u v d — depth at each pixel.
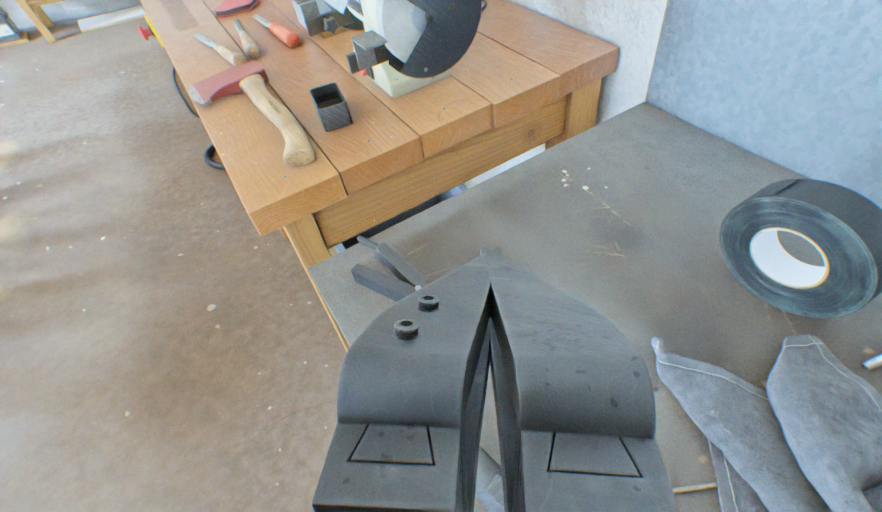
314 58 0.963
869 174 0.593
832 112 0.595
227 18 1.174
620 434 0.069
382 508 0.063
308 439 1.316
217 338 1.592
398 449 0.069
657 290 0.553
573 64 0.819
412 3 0.663
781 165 0.674
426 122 0.749
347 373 0.073
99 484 1.313
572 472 0.066
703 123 0.746
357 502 0.063
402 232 0.671
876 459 0.388
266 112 0.793
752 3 0.614
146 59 3.295
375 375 0.072
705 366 0.462
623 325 0.527
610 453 0.067
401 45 0.702
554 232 0.636
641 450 0.067
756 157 0.690
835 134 0.603
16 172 2.456
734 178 0.665
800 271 0.504
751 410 0.435
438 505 0.063
